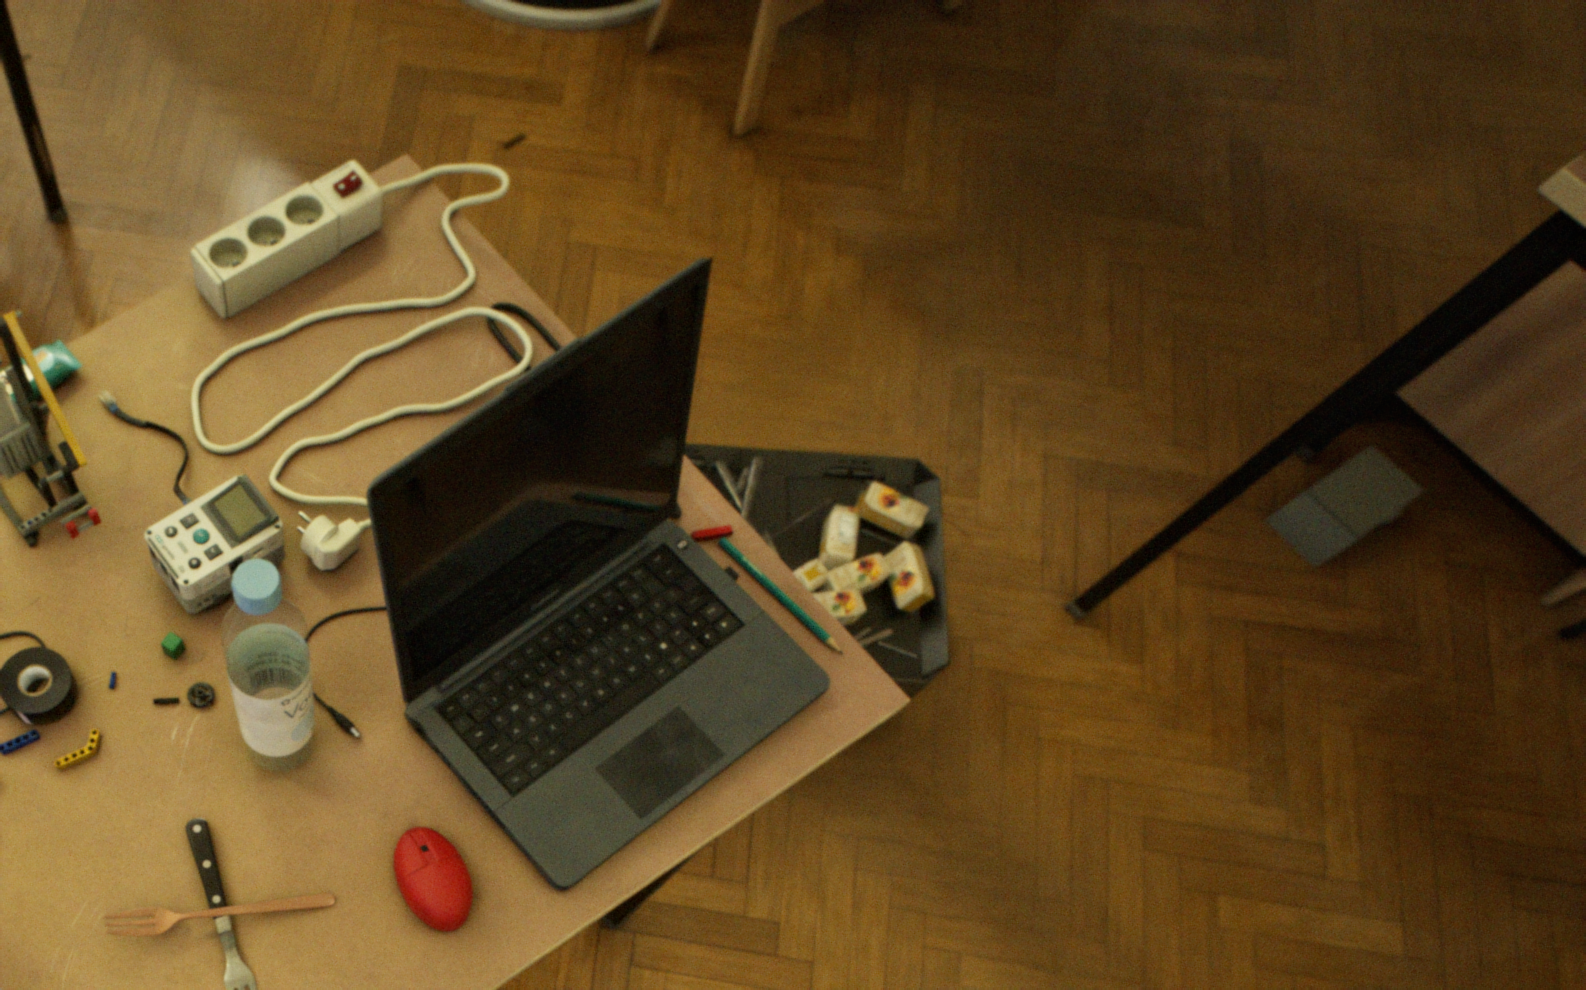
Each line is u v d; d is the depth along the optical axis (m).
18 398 0.799
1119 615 1.636
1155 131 1.875
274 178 1.889
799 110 1.904
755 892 1.535
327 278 0.938
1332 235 1.810
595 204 1.859
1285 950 1.497
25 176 1.902
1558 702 1.584
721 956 1.512
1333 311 1.770
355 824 0.807
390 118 1.919
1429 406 1.609
